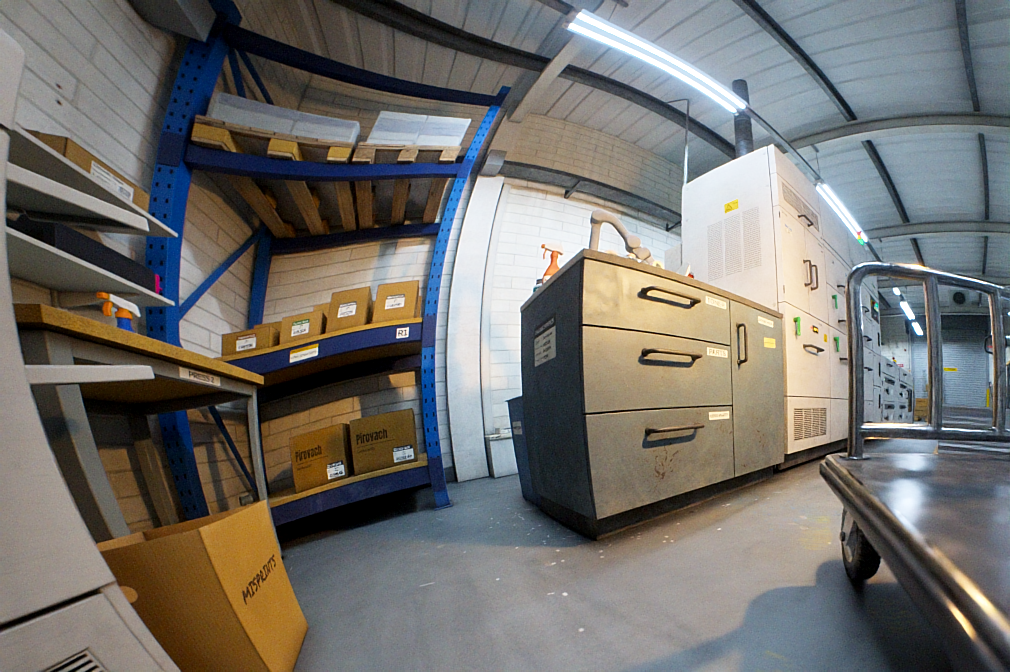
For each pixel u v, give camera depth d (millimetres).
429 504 1349
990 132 1171
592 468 874
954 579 175
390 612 458
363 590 494
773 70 1342
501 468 2039
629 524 1069
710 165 3117
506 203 1746
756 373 1450
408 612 483
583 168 2169
